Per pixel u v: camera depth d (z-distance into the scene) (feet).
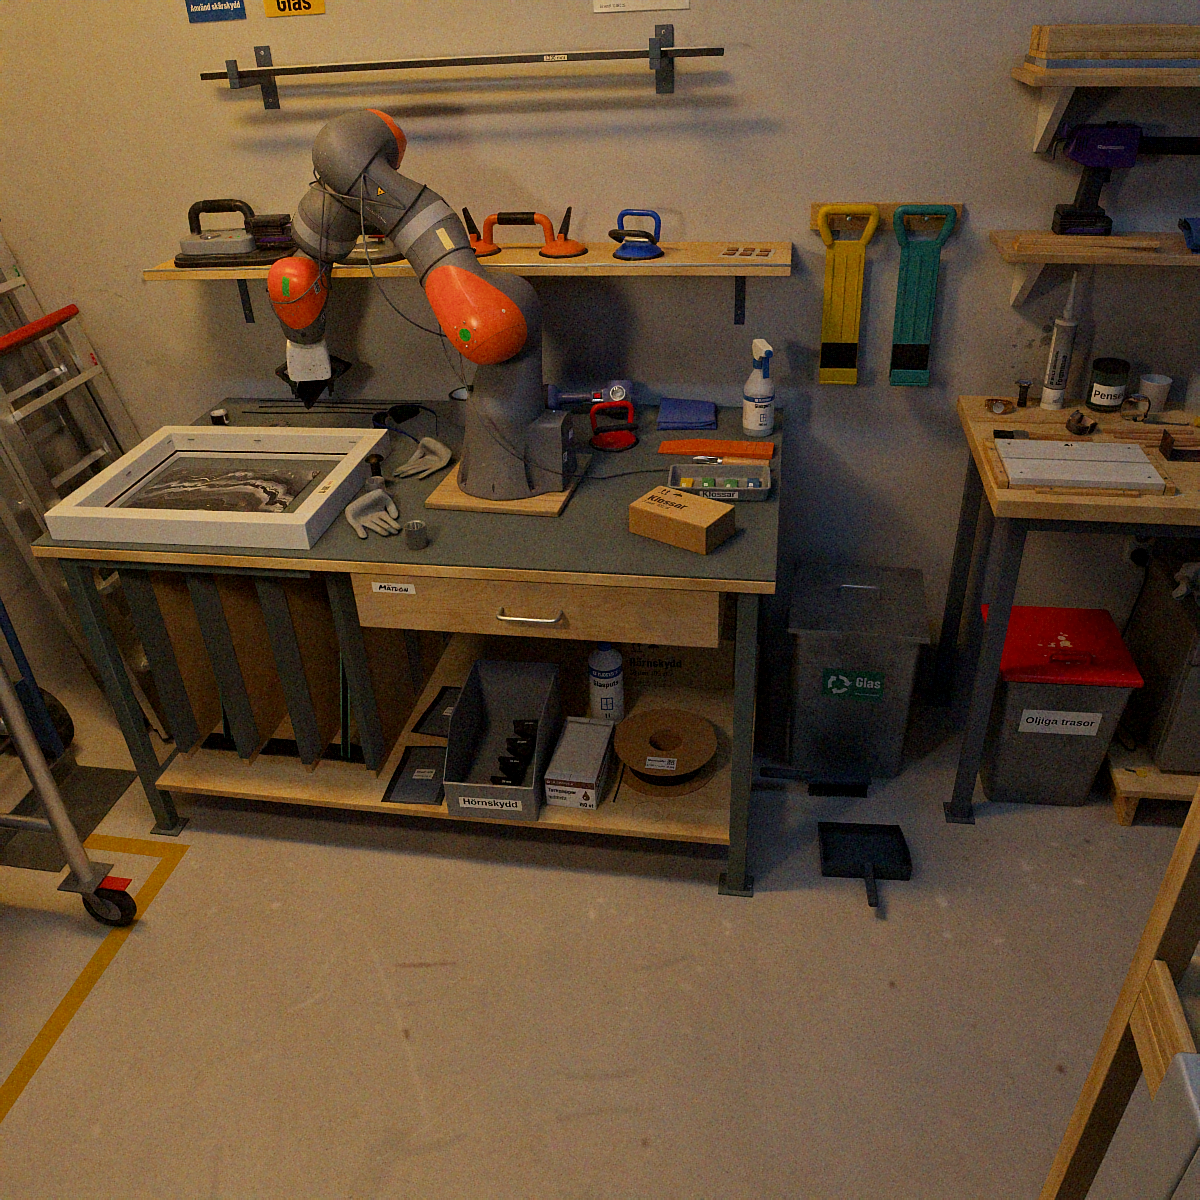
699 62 7.197
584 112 7.511
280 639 7.453
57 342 8.912
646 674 8.882
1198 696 7.420
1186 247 6.809
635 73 7.309
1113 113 6.899
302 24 7.504
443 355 8.747
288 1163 5.922
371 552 6.535
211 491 7.451
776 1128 5.994
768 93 7.228
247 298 8.752
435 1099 6.253
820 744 8.539
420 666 8.885
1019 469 6.681
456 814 7.636
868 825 8.127
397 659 8.348
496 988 6.953
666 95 7.352
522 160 7.773
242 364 9.124
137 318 9.056
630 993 6.872
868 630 7.836
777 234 7.741
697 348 8.329
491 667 8.283
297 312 7.278
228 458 8.005
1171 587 7.771
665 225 7.851
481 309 6.309
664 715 8.218
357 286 8.545
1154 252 6.706
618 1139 5.982
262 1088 6.354
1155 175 7.055
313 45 7.572
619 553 6.377
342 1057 6.531
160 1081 6.414
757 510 6.806
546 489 7.044
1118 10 6.569
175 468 7.860
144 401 9.508
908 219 7.468
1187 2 6.470
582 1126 6.063
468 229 7.777
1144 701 8.185
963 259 7.597
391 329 8.701
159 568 6.925
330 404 8.960
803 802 8.398
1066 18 6.650
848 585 8.211
